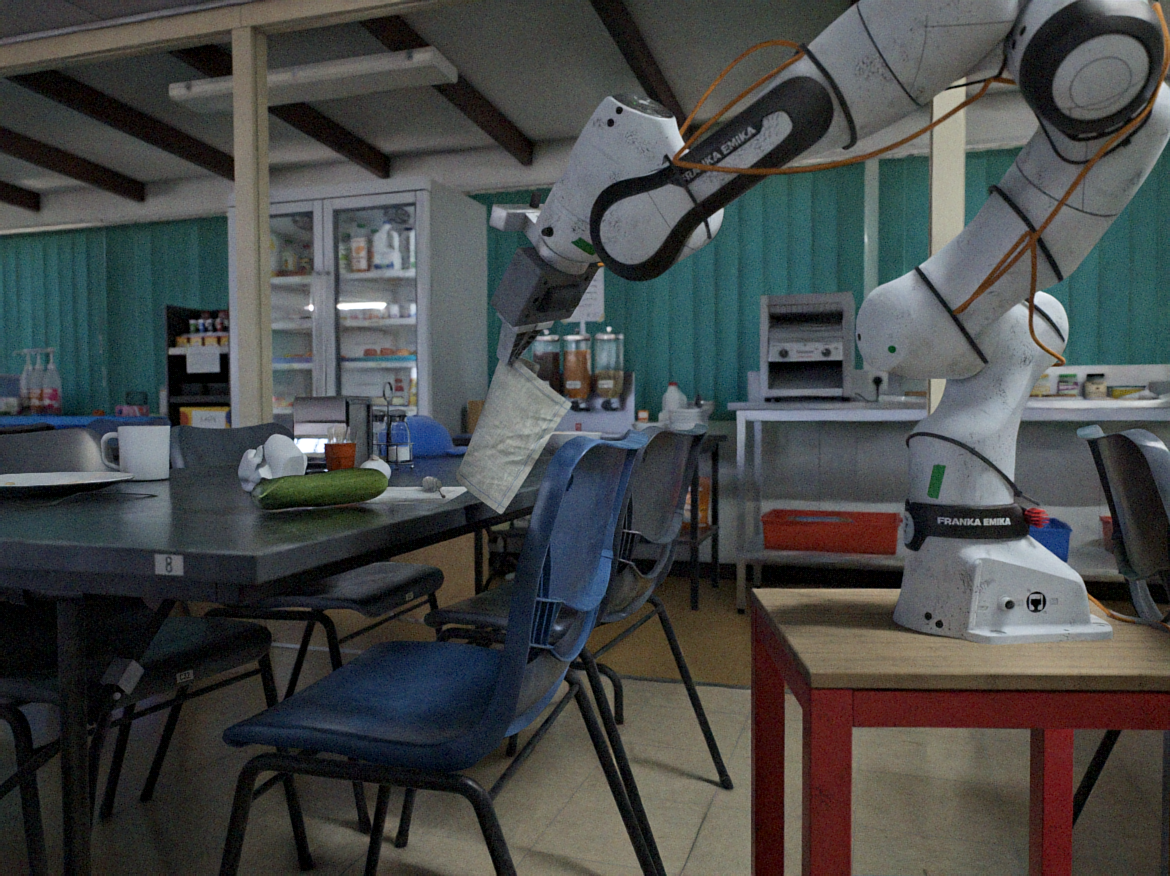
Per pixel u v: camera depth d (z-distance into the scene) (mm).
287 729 1110
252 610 1904
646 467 1659
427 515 1031
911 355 947
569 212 973
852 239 4167
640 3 3293
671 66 3804
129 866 1694
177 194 5439
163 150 4938
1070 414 3326
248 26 3203
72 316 5638
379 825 1579
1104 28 688
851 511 4041
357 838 1800
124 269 5466
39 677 1346
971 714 838
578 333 4191
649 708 2570
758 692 1194
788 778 2081
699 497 4111
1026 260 882
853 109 796
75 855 934
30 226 5674
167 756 2231
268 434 2310
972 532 963
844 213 4163
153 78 4010
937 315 929
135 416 4605
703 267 4385
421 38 3574
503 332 1101
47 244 5657
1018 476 4053
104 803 1890
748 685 2778
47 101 4288
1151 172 3787
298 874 1662
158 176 5392
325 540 841
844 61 787
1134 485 1324
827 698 841
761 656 1192
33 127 4628
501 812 1913
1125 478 1354
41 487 1216
